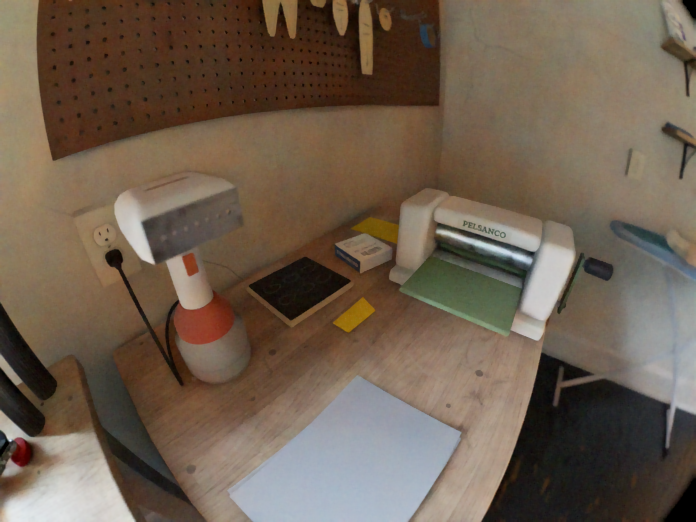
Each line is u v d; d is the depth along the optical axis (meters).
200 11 0.332
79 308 0.359
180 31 0.326
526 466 0.748
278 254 0.680
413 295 0.416
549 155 0.948
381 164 0.909
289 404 0.326
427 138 1.136
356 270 0.582
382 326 0.440
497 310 0.363
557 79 0.783
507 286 0.408
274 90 0.496
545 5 0.647
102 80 0.276
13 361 0.199
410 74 0.842
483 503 0.188
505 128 1.041
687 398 0.478
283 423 0.302
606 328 0.952
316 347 0.409
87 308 0.370
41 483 0.138
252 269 0.632
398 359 0.379
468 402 0.303
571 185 0.922
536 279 0.349
